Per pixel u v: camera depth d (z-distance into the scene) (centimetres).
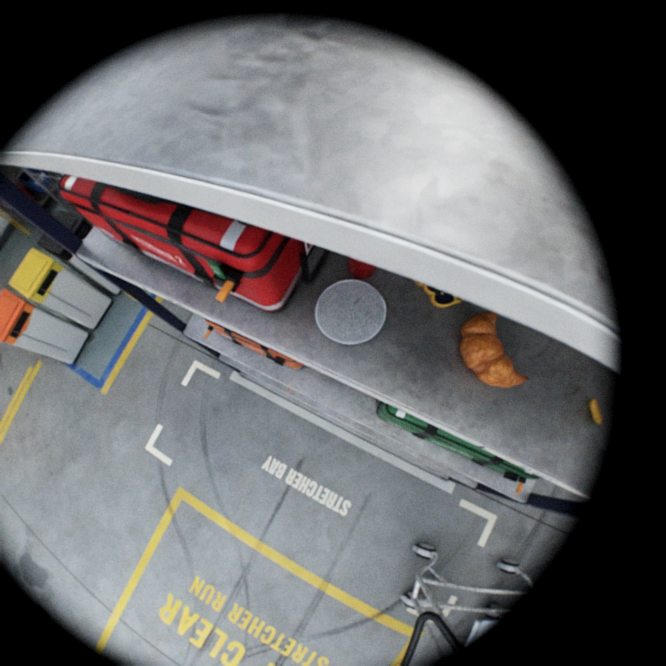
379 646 153.2
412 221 14.0
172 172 18.4
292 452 194.8
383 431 101.5
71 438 229.3
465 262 13.3
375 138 15.8
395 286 53.0
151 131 20.0
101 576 194.8
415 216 14.0
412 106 16.1
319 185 15.6
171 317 117.0
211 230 40.2
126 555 196.0
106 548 199.9
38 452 232.2
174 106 20.4
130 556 195.3
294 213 16.1
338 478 185.2
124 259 67.2
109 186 46.1
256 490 192.6
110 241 69.8
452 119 15.3
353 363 50.7
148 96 21.7
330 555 173.8
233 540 186.6
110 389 234.0
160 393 224.4
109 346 245.3
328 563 172.7
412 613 155.5
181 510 197.9
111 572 194.4
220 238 39.8
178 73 21.9
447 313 49.9
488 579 151.9
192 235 41.1
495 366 41.9
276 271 44.5
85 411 233.2
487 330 43.5
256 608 172.4
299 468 191.3
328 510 181.2
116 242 69.3
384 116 16.2
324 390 109.1
